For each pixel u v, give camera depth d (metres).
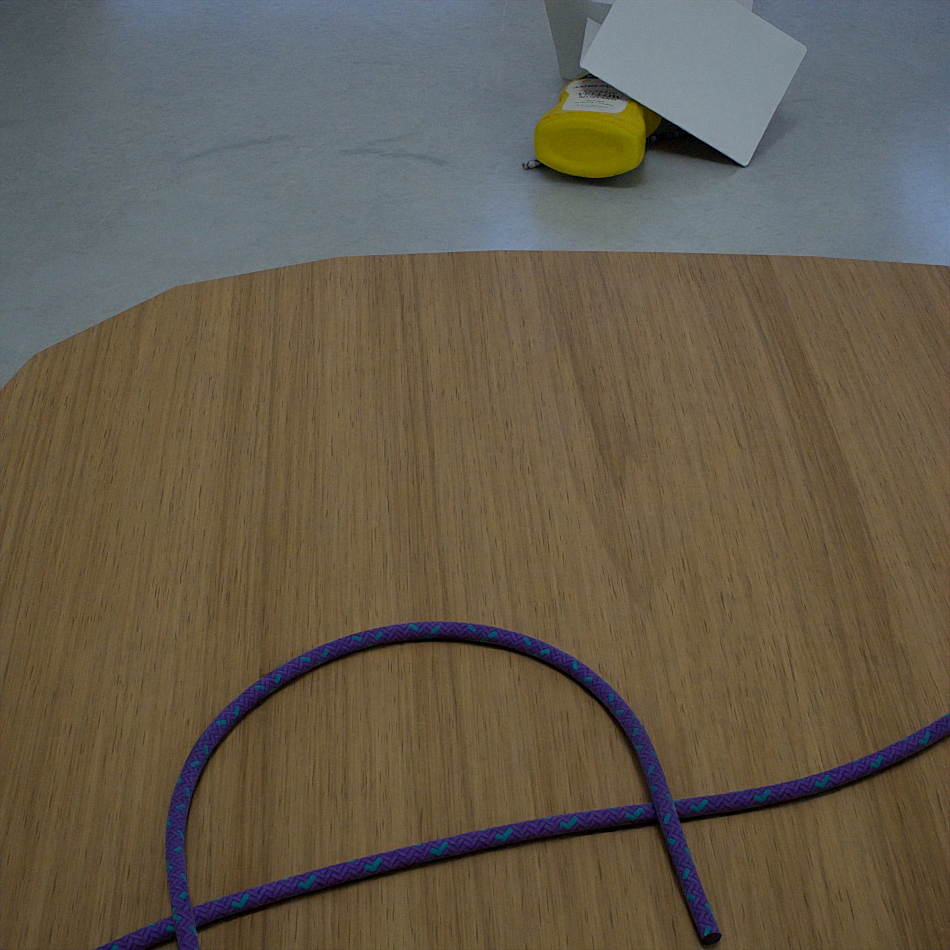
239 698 0.364
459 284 0.512
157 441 0.446
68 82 1.784
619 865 0.333
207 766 0.353
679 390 0.467
